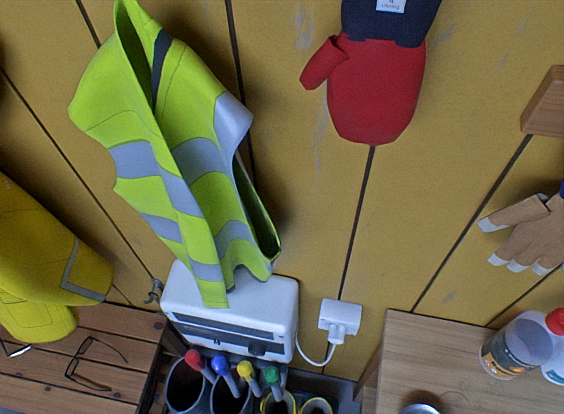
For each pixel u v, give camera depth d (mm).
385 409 891
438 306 927
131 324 1402
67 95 586
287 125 546
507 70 416
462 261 744
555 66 398
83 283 910
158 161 488
